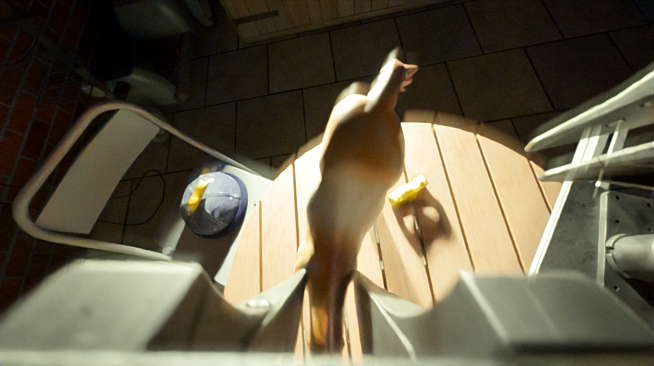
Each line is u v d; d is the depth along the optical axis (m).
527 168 0.452
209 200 0.686
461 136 0.491
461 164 0.472
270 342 0.067
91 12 1.563
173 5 1.443
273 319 0.069
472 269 0.426
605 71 1.248
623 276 0.331
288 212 0.490
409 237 0.443
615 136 0.411
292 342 0.102
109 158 0.651
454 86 1.346
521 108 1.248
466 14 1.495
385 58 1.470
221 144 1.436
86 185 0.622
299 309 0.116
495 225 0.429
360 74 1.458
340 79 1.467
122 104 0.614
